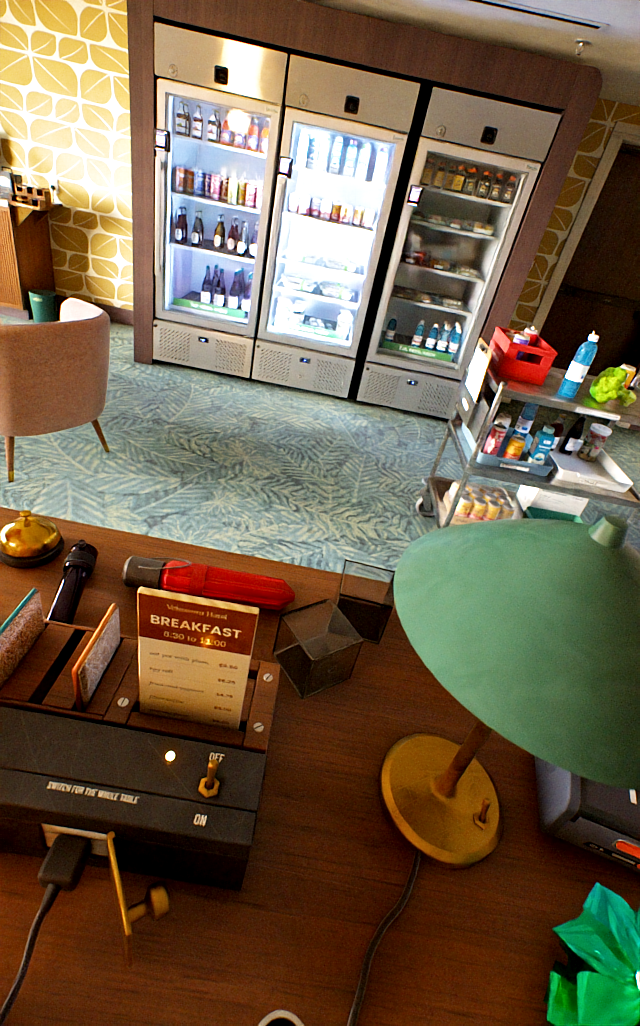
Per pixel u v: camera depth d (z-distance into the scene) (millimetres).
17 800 386
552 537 348
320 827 493
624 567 323
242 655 455
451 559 376
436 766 546
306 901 440
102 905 414
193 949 401
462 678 313
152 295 3582
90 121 3806
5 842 421
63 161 3962
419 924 442
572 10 2257
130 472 2562
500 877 485
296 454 3059
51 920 401
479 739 464
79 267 4386
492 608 327
